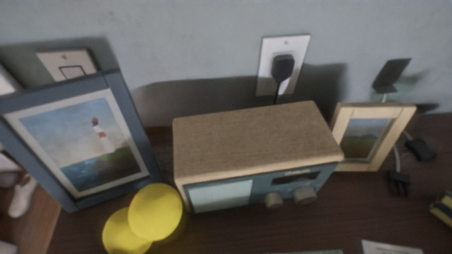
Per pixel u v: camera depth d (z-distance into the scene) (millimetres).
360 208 355
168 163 411
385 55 382
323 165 284
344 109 312
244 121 319
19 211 1631
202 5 296
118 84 268
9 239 1556
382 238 328
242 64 372
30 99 245
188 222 348
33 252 1504
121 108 286
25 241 1546
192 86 399
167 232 268
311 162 281
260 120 319
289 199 366
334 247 323
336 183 381
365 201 362
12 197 1739
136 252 287
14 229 1596
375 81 422
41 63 341
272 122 317
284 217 349
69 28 305
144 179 371
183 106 435
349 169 387
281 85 406
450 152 413
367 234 332
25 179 1763
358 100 463
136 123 305
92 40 320
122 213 299
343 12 318
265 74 384
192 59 357
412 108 309
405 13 327
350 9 316
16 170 1862
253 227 342
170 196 273
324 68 392
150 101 418
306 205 360
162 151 427
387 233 332
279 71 362
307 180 311
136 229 259
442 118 461
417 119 461
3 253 1417
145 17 302
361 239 328
